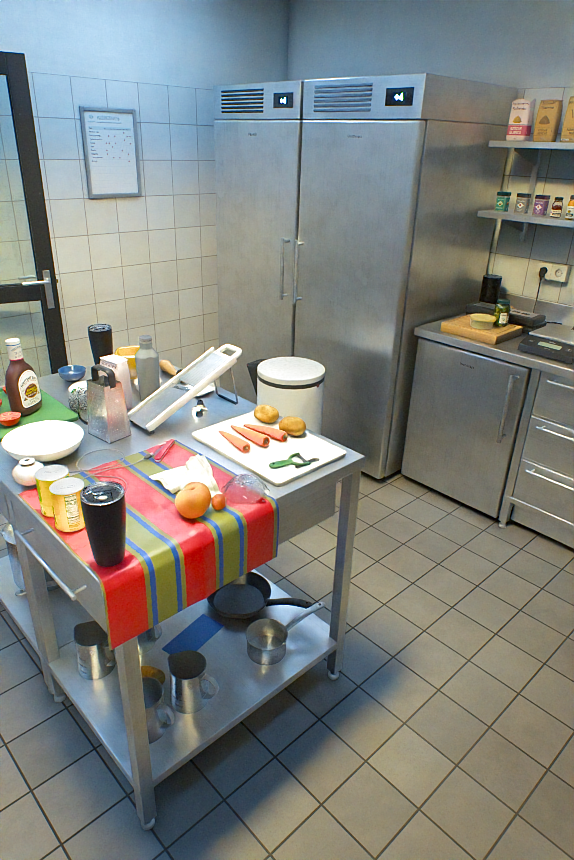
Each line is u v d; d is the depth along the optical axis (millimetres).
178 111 3584
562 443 2646
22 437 1742
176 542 1343
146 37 3309
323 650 2001
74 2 3008
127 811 1690
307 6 3755
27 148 2860
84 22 3070
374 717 1992
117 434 1784
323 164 2977
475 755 1878
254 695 1830
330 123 2876
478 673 2171
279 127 3119
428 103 2537
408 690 2095
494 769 1838
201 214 3937
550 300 3171
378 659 2217
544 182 3025
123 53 3253
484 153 2949
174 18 3378
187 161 3737
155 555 1304
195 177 3813
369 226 2881
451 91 2614
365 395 3214
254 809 1706
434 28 3210
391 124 2639
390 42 3417
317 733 1932
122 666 1368
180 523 1404
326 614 2420
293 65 3966
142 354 1944
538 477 2778
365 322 3069
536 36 2863
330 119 2937
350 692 2080
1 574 2295
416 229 2778
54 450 1712
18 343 1828
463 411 2966
